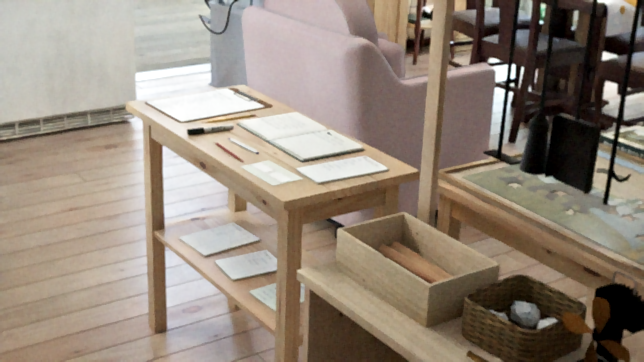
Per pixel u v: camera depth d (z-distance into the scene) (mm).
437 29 2238
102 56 4907
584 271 2222
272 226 3992
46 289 3430
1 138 4784
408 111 3720
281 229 2381
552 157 1964
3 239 3790
